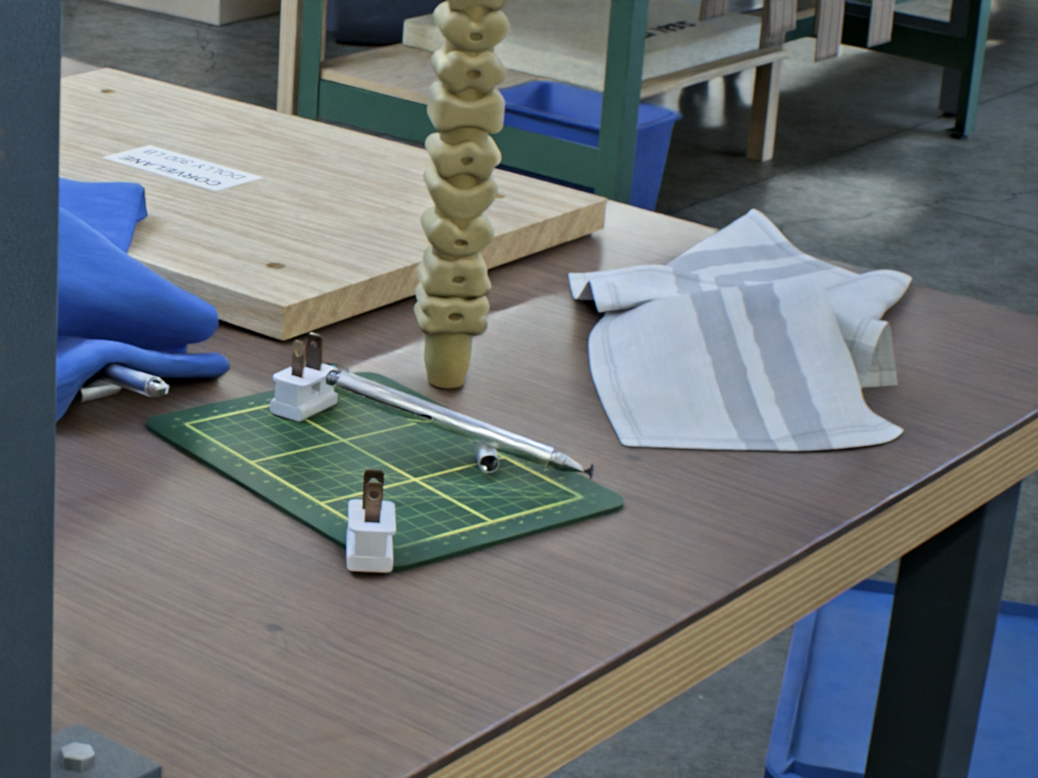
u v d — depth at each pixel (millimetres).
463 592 927
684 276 1276
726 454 1062
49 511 717
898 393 1137
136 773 785
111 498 1005
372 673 864
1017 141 4938
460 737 821
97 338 1125
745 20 4649
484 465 1037
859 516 1002
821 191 4535
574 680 862
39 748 743
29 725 737
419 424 1037
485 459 1043
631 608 916
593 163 3998
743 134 4914
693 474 1040
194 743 814
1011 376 1162
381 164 1411
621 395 1124
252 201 1335
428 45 4533
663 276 1269
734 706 2623
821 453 1065
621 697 890
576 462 1050
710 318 1139
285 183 1370
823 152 4801
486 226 1095
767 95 4673
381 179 1382
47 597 727
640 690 900
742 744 2544
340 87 4352
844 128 4987
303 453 1048
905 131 4982
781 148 4820
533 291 1266
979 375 1162
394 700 845
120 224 1260
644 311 1161
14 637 721
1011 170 4722
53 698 842
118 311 1106
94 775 784
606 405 1111
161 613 906
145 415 1092
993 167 4739
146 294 1111
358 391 1042
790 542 975
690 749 2533
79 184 1289
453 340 1117
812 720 1943
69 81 1582
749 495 1019
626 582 937
